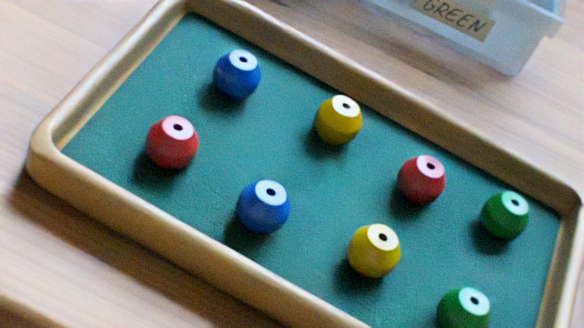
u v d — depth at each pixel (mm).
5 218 345
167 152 364
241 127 406
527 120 492
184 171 379
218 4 444
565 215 437
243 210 360
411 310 370
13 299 325
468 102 486
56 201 358
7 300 324
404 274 382
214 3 445
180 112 400
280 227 365
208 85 417
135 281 346
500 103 494
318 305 340
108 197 344
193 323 342
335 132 407
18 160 364
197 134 395
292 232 377
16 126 375
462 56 511
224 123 405
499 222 402
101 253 349
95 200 347
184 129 368
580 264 402
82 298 334
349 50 481
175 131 366
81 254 346
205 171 383
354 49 483
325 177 403
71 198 351
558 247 421
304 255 371
